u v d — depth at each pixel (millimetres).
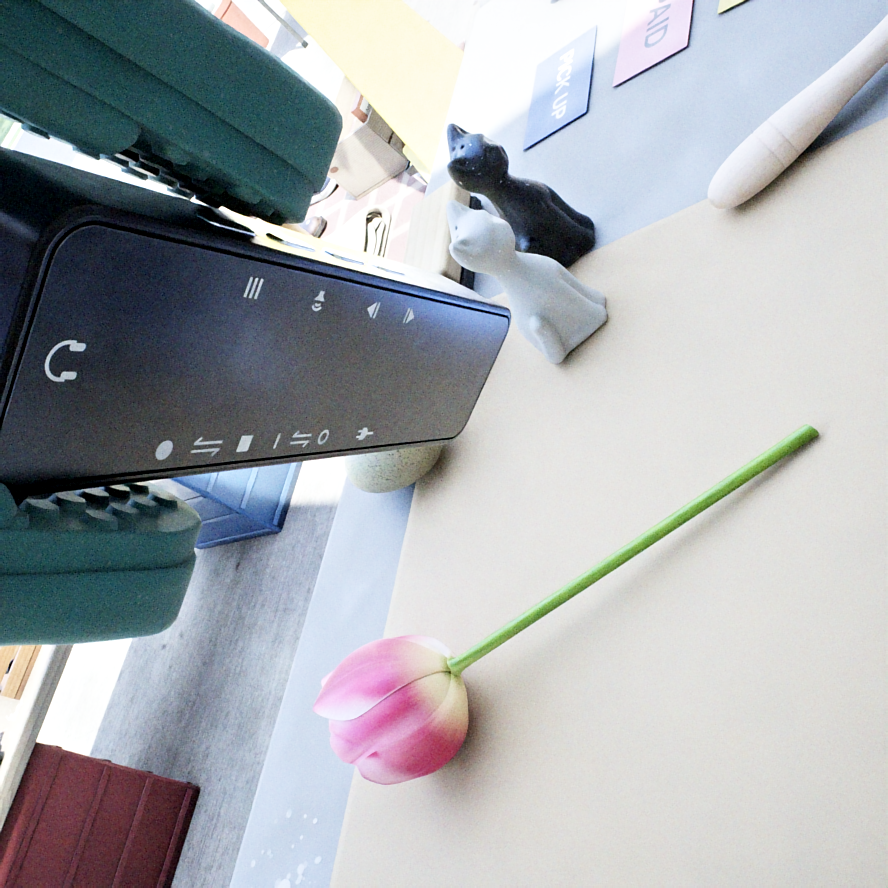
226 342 78
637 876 339
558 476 474
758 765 325
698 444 415
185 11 59
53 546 65
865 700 308
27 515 64
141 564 73
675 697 363
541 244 542
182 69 60
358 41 1956
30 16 51
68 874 1687
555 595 407
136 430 74
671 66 579
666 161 536
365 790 470
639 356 473
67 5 51
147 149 67
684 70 566
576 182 597
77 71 54
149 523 76
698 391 431
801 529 358
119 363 68
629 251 520
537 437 501
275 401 89
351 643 539
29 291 58
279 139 70
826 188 432
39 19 51
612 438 458
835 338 388
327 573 595
